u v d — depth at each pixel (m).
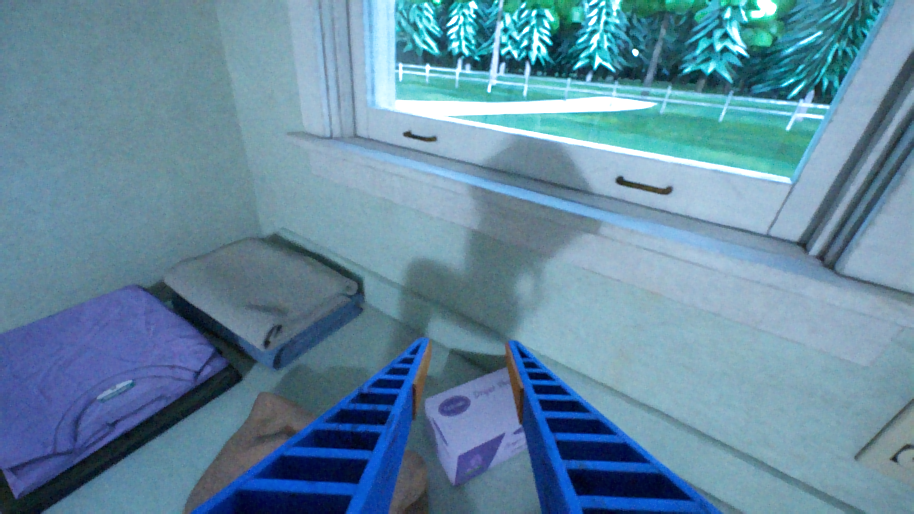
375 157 0.625
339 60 0.676
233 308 0.660
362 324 0.787
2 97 0.611
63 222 0.722
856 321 0.356
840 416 0.406
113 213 0.781
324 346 0.722
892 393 0.373
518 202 0.492
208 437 0.542
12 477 0.435
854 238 0.341
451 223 0.634
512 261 0.588
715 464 0.494
